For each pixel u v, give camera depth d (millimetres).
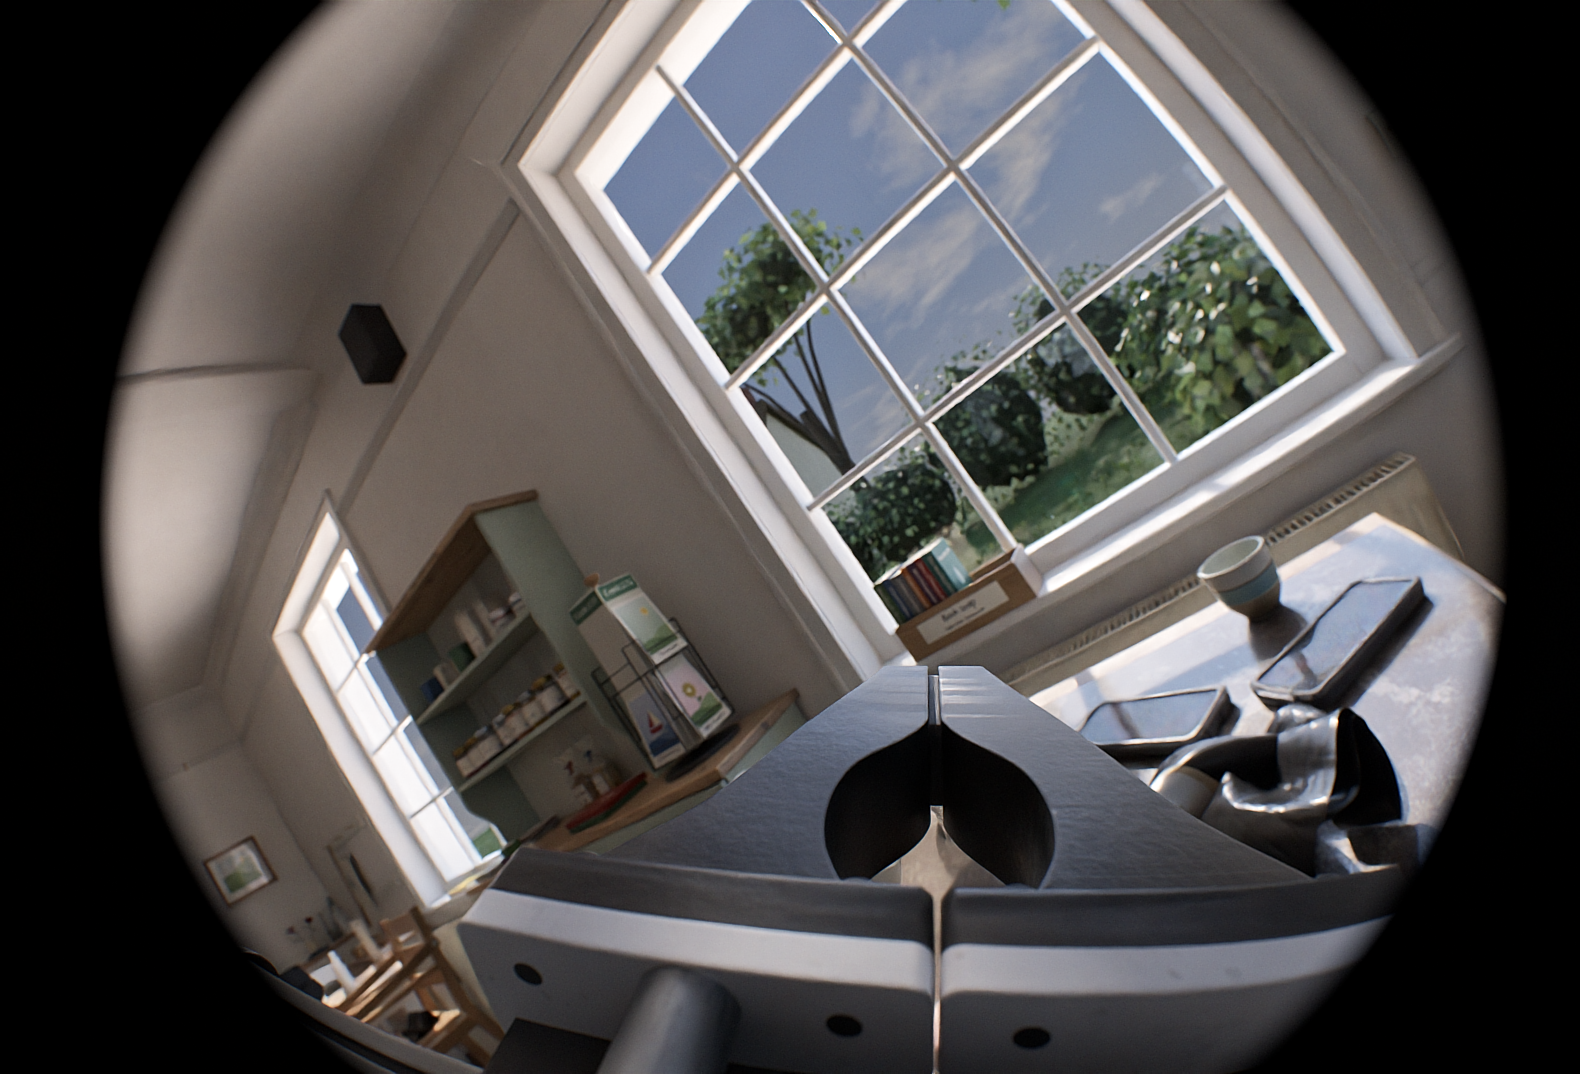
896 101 1230
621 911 51
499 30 1458
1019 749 86
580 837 1456
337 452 2231
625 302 1542
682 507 1547
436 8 1339
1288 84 838
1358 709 422
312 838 3427
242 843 3335
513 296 1647
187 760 3333
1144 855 63
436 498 1991
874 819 92
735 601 1538
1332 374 997
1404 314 829
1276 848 303
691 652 1639
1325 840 344
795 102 1322
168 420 1788
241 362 1878
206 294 1561
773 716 1399
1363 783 320
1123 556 1080
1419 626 442
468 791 1990
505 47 1480
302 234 1654
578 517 1713
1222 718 534
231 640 3263
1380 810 307
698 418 1497
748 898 52
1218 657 641
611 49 1379
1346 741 321
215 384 1827
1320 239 917
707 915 50
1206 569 694
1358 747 329
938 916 554
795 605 1440
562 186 1632
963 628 1246
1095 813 71
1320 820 289
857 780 88
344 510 2275
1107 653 1062
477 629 1802
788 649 1500
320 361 2096
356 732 2934
